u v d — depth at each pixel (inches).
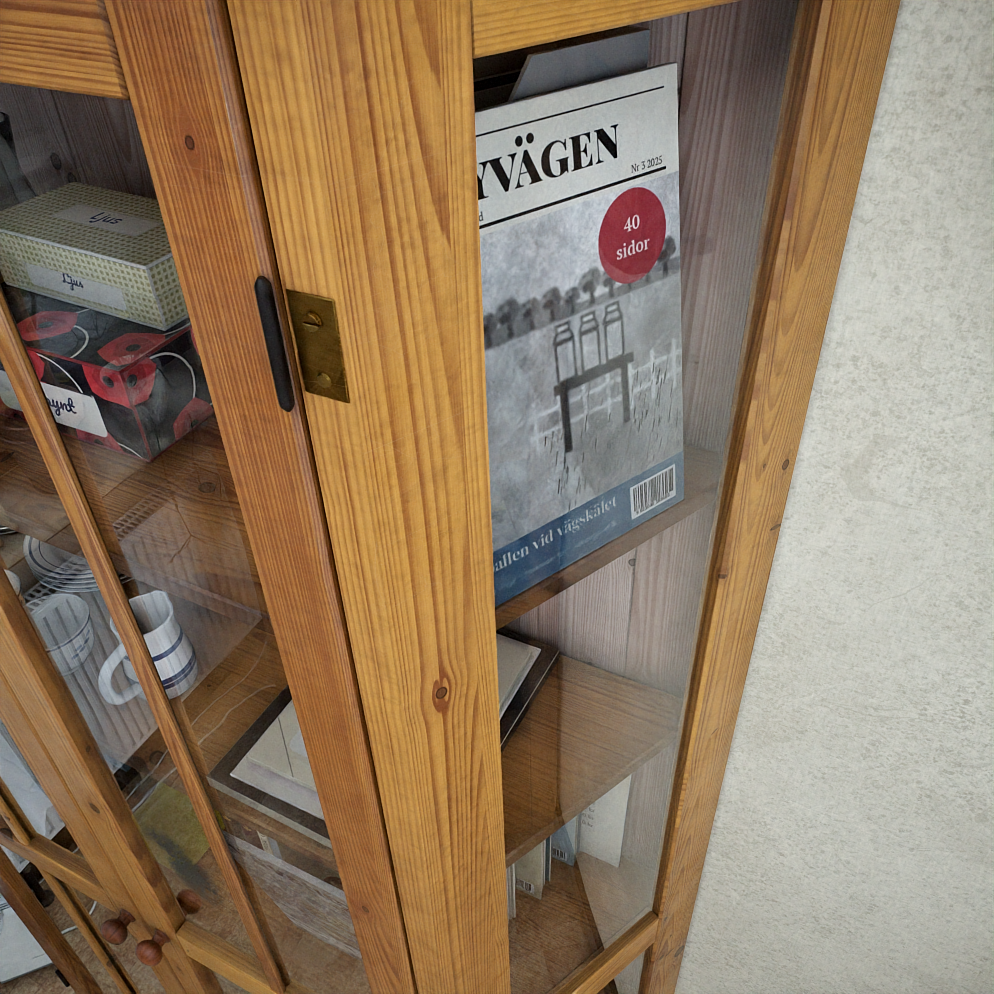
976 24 18.76
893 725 31.16
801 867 38.24
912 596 27.71
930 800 32.43
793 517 28.04
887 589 27.99
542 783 31.50
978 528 25.38
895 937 38.06
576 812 31.06
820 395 25.23
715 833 39.66
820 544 28.16
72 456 27.61
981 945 35.80
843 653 30.31
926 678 29.31
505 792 31.26
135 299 26.54
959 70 19.36
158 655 33.31
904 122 20.40
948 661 28.51
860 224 22.11
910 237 21.75
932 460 24.82
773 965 43.80
